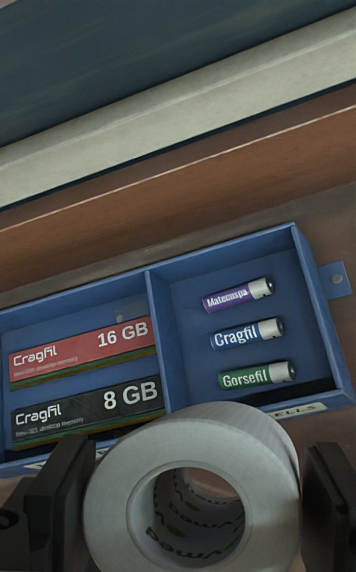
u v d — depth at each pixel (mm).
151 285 494
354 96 426
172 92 401
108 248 552
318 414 444
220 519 177
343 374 423
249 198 508
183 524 166
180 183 478
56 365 534
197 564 137
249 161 464
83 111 429
